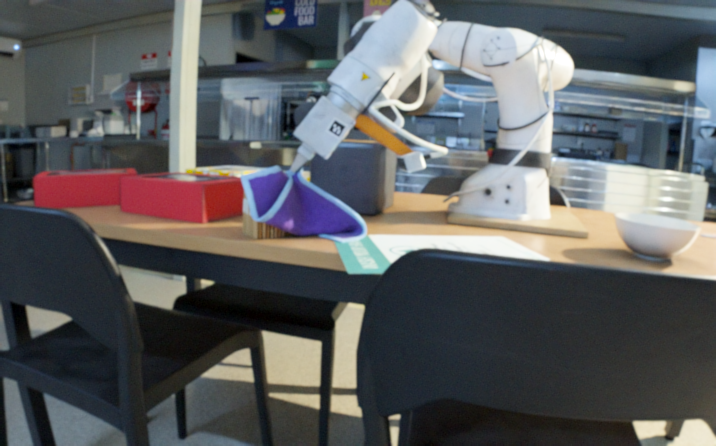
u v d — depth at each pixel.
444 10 5.439
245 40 5.918
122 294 0.578
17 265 0.568
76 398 0.690
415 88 0.715
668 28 4.707
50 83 6.585
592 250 0.690
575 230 0.790
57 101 6.597
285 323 1.083
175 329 0.979
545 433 0.650
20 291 0.586
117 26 5.893
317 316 1.106
